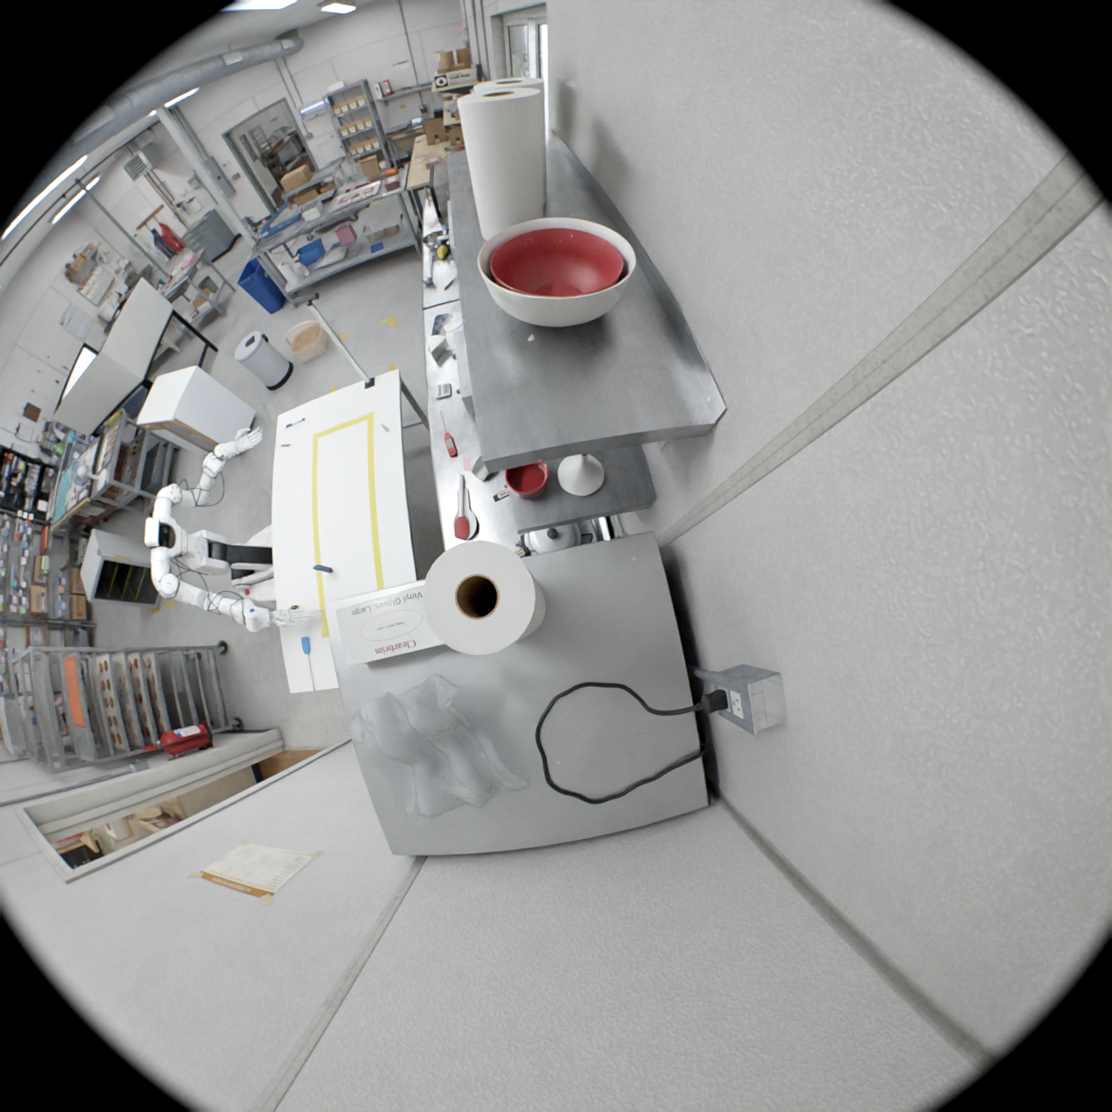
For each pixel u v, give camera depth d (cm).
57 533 167.6
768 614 41.3
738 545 45.9
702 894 38.4
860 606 25.1
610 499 78.8
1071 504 5.8
